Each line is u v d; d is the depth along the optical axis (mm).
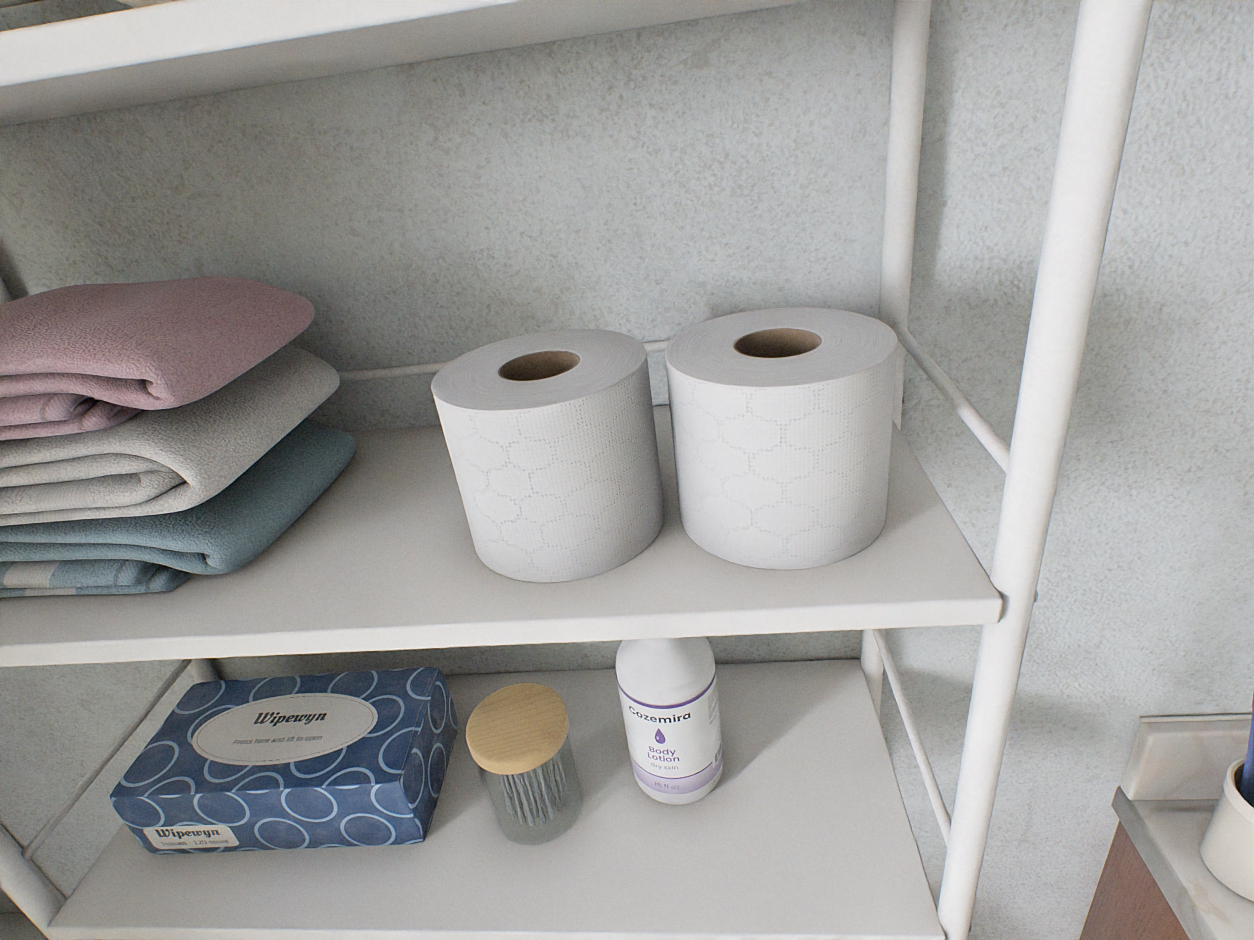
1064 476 551
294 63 317
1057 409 270
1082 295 249
